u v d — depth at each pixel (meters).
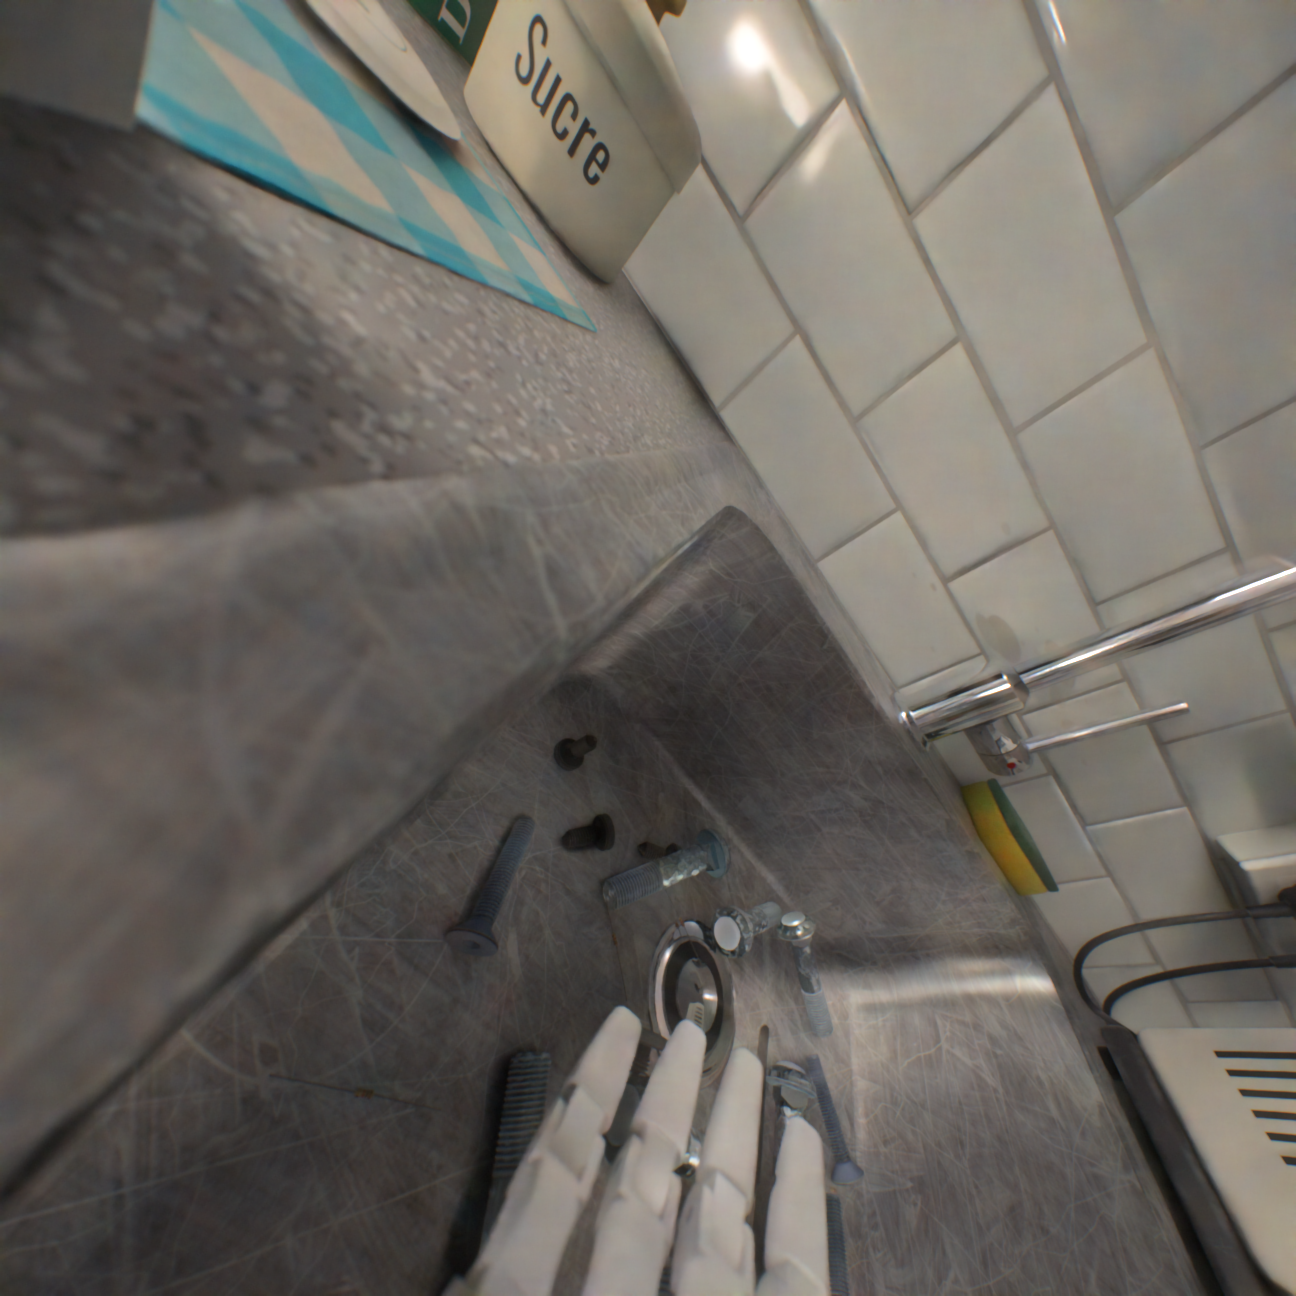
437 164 0.139
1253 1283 0.244
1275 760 0.341
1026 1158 0.282
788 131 0.257
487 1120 0.172
